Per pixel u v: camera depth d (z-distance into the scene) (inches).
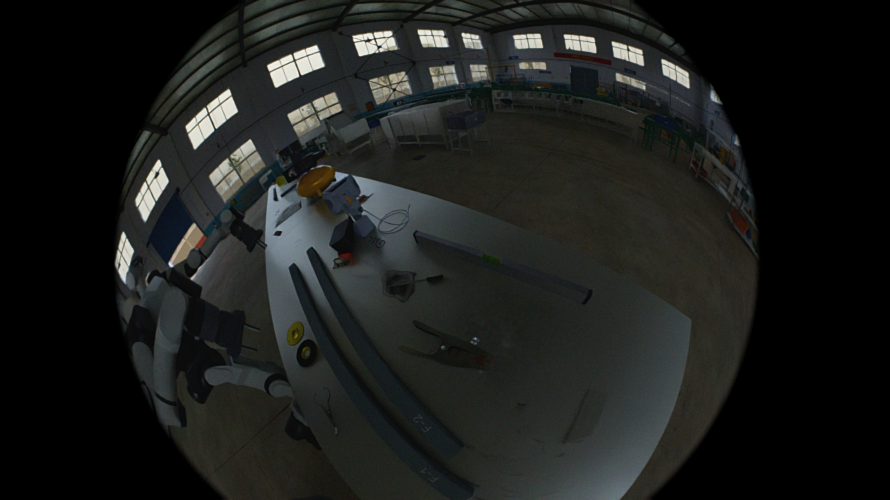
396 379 15.96
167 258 142.75
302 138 314.34
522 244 24.26
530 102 183.24
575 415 10.37
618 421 7.92
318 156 51.10
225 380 13.82
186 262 13.85
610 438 7.17
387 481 9.43
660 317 11.83
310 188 50.67
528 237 24.78
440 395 15.06
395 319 21.49
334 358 17.84
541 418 11.36
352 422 14.09
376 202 41.20
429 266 25.54
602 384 11.14
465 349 16.65
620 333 13.35
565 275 19.73
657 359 9.42
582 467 6.43
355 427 13.69
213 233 19.15
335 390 16.70
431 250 27.37
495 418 12.56
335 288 26.58
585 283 18.29
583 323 15.66
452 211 32.24
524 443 10.27
